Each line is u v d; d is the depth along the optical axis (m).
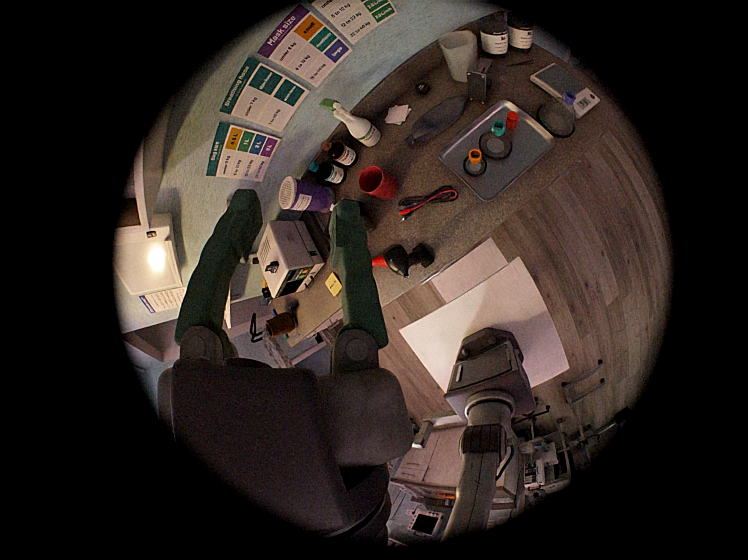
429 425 0.349
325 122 0.400
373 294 0.080
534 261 1.010
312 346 2.065
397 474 1.015
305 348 1.967
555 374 0.356
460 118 0.359
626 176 0.426
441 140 0.399
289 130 0.350
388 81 0.343
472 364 0.393
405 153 0.453
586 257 0.784
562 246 0.884
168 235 0.218
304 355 1.880
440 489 0.641
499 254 1.122
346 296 0.076
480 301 0.472
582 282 0.818
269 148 0.353
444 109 0.362
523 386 0.245
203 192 0.285
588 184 0.678
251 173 0.376
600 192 0.629
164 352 0.528
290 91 0.241
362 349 0.059
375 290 0.082
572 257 0.850
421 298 1.473
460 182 0.401
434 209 0.445
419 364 1.578
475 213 0.398
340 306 0.676
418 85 0.356
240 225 0.066
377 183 0.504
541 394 0.999
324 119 0.388
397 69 0.310
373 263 0.514
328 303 0.710
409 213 0.469
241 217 0.068
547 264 0.961
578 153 0.223
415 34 0.201
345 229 0.096
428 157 0.426
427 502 0.682
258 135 0.293
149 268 0.187
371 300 0.078
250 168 0.360
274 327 0.739
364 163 0.521
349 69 0.266
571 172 0.738
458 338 0.517
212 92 0.107
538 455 0.594
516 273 0.413
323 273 0.696
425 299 1.457
